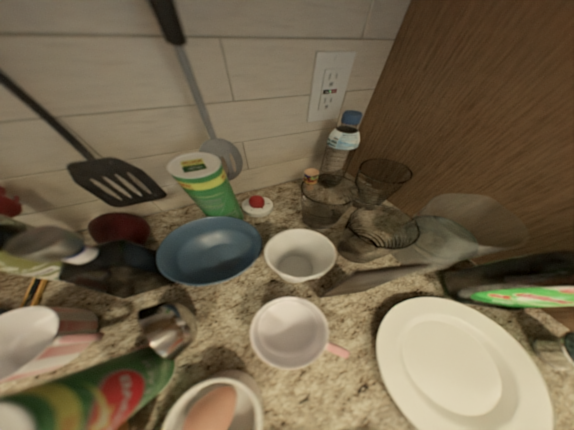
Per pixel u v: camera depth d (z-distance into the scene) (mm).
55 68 186
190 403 210
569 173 219
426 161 345
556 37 186
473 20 223
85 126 233
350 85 332
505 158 257
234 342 256
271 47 241
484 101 248
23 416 94
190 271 297
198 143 311
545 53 195
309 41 252
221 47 223
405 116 338
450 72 261
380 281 221
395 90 331
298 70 277
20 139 220
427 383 233
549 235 257
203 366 238
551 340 251
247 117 307
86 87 205
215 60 230
